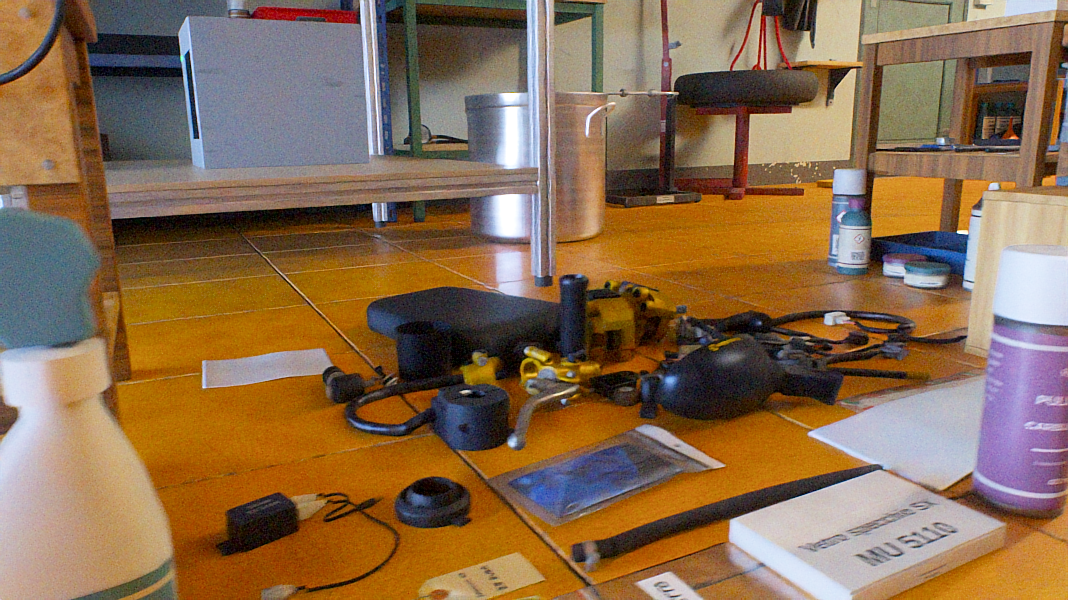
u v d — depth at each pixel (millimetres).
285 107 1589
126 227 2530
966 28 1398
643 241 2041
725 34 3555
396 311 1099
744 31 3601
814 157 3955
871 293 1376
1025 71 4588
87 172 893
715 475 672
